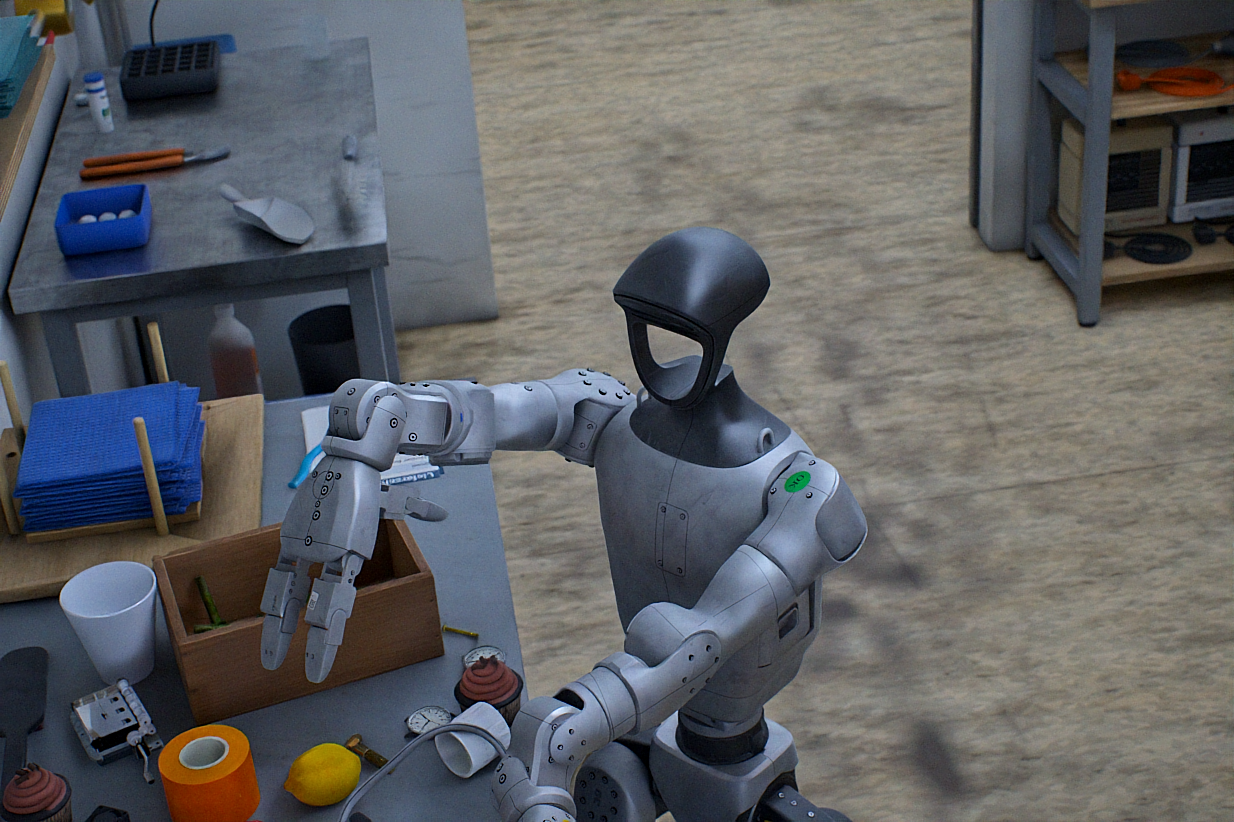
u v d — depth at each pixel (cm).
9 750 182.3
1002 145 449.9
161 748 182.2
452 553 209.1
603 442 183.2
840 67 579.4
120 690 188.2
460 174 434.2
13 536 213.9
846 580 350.6
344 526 151.3
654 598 183.4
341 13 412.8
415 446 158.1
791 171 514.3
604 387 185.4
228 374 371.7
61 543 211.9
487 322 450.9
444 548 210.1
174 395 223.9
